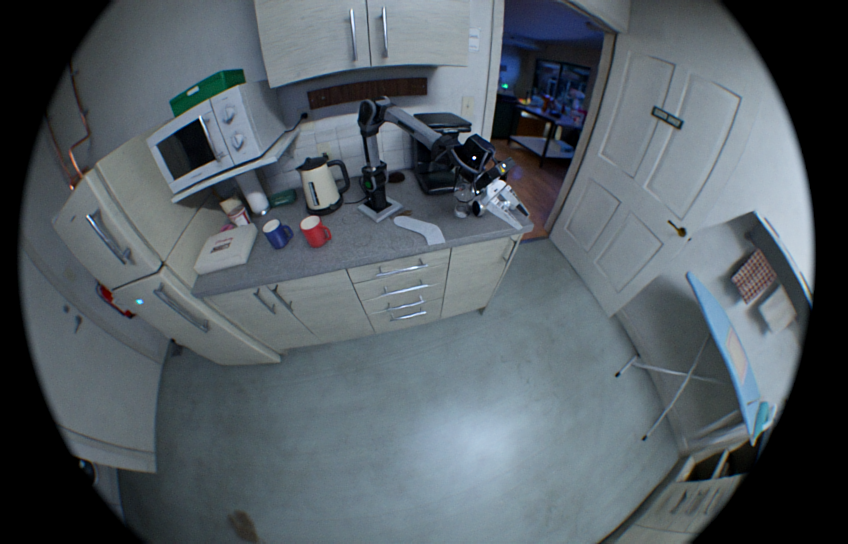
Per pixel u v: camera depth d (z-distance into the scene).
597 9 0.446
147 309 0.522
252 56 0.506
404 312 1.154
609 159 1.133
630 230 1.098
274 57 0.394
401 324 1.263
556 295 1.590
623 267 1.204
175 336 0.729
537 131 4.192
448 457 0.883
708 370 0.440
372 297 0.968
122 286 0.388
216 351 0.940
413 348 1.365
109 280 0.325
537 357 1.262
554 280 1.695
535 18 1.892
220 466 0.628
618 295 1.266
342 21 0.377
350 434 0.973
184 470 0.468
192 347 0.852
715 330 0.361
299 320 0.977
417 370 1.262
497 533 0.495
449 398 1.133
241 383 1.098
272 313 0.877
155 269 0.427
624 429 0.758
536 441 0.881
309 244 0.727
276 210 0.927
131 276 0.383
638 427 0.722
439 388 1.179
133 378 0.603
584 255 1.607
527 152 3.796
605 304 1.409
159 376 0.908
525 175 3.040
